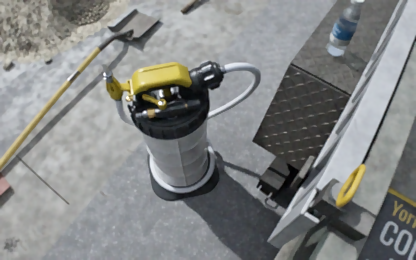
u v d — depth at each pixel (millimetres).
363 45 947
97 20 2073
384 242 675
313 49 936
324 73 888
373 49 939
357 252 359
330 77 880
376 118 450
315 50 933
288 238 513
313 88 898
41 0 1880
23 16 1880
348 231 356
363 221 344
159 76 891
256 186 1471
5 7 1877
